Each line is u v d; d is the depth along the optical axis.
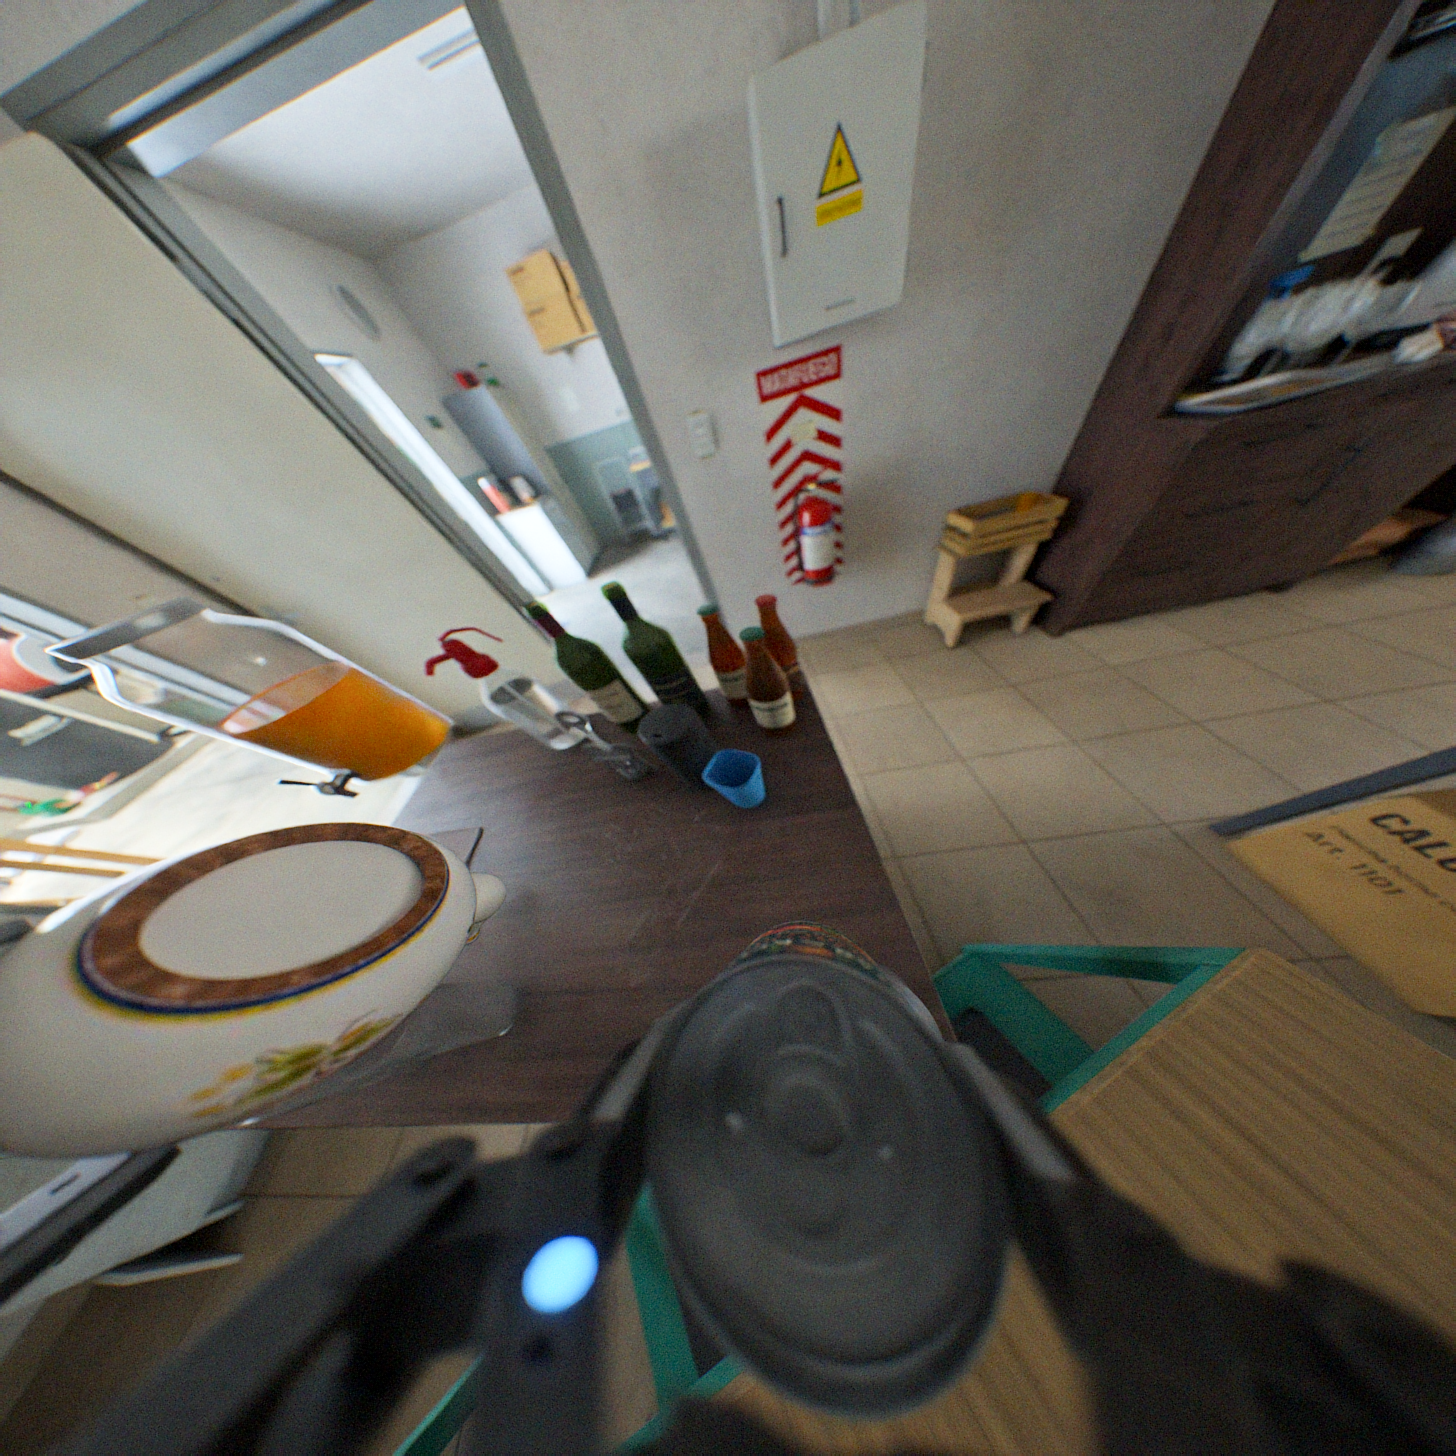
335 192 2.030
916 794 1.294
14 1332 0.810
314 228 2.235
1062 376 1.172
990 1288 0.055
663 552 4.026
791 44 0.709
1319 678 1.244
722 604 1.834
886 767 1.402
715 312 0.998
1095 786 1.167
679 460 1.288
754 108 0.713
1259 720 1.192
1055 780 1.211
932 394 1.186
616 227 0.870
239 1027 0.084
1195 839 1.004
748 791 0.416
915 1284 0.057
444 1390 0.678
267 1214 0.912
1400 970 0.723
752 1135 0.070
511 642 1.843
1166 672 1.404
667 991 0.356
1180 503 1.158
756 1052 0.077
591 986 0.375
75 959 0.078
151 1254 0.885
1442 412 0.994
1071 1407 0.181
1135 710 1.322
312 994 0.094
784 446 1.275
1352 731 1.103
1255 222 0.804
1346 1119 0.218
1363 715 1.127
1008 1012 0.757
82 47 0.663
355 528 1.316
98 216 0.774
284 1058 0.090
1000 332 1.075
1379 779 0.693
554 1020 0.361
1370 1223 0.195
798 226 0.828
